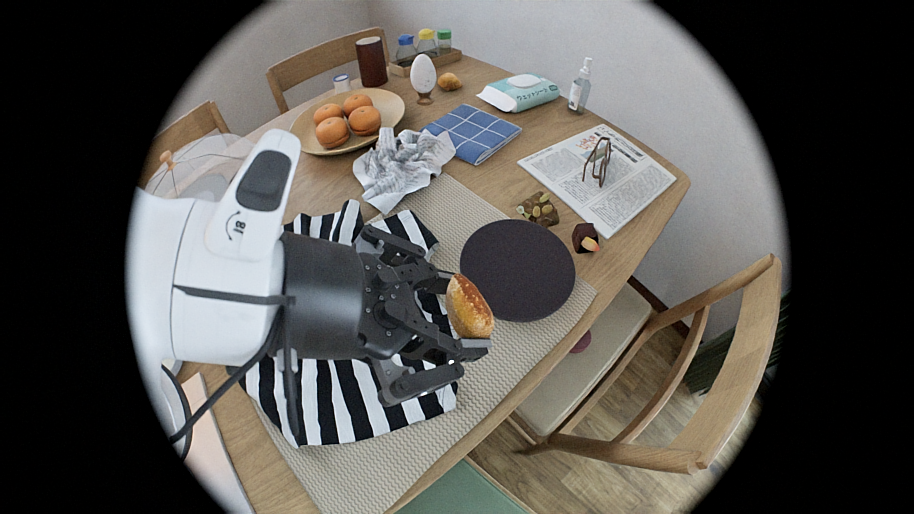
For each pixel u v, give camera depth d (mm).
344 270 162
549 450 565
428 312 363
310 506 246
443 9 964
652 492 756
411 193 462
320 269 152
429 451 283
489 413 306
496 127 543
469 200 454
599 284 385
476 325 238
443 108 600
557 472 830
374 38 596
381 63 620
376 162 490
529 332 350
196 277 101
